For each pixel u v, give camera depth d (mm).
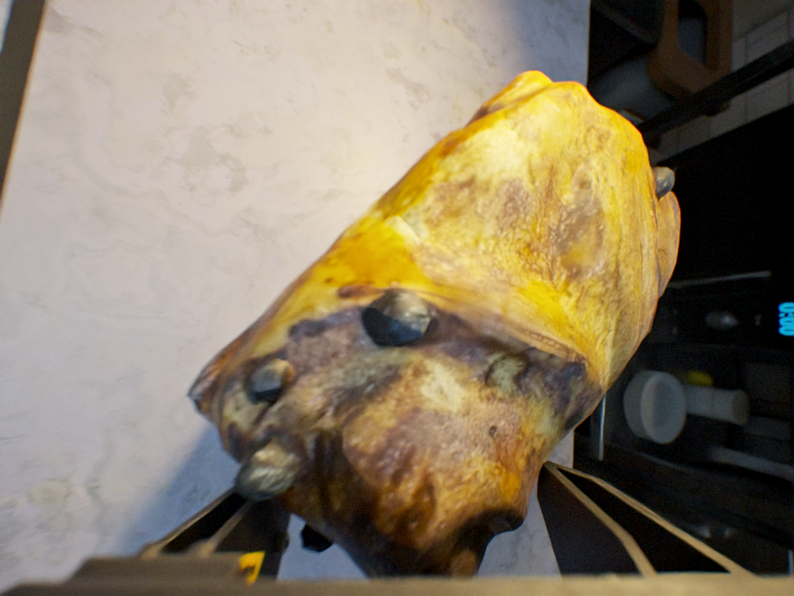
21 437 156
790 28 1046
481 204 91
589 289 96
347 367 81
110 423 168
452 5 260
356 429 78
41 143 166
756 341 671
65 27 172
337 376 81
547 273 95
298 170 209
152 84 184
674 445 897
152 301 178
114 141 176
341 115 222
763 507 540
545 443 97
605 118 124
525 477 91
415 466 76
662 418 822
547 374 88
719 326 713
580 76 305
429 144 244
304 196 210
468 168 93
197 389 94
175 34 190
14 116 162
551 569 258
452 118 253
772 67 627
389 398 79
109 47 178
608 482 767
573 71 302
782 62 615
